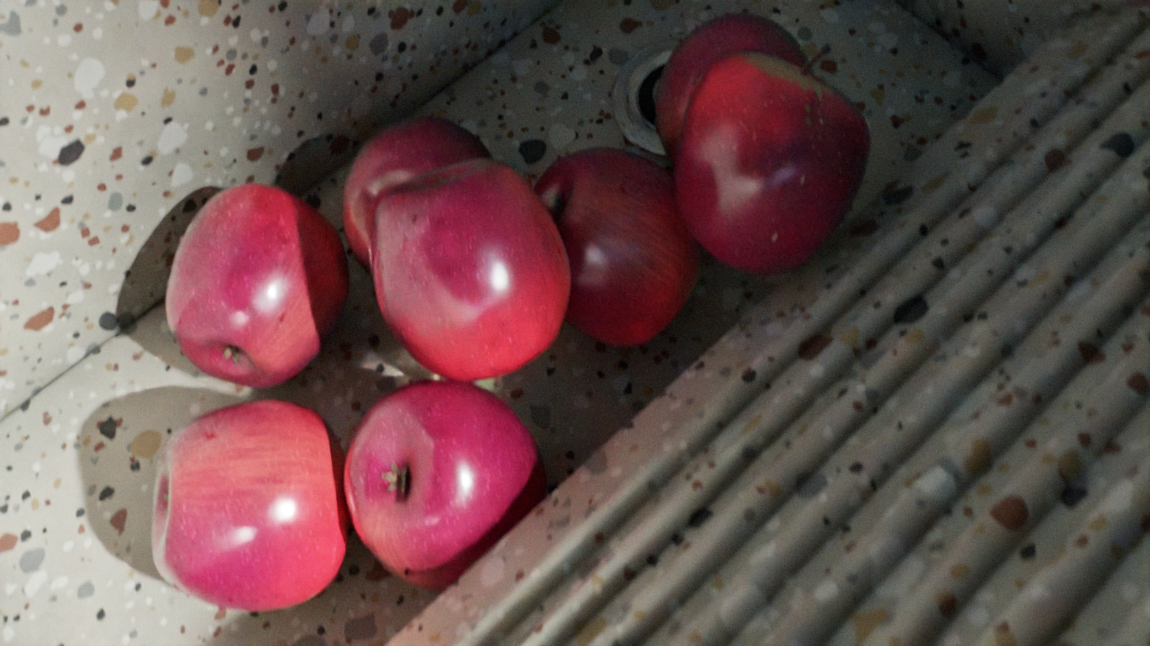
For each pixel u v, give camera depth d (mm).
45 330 487
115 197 468
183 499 391
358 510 397
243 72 475
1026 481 280
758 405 376
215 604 410
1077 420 288
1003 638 248
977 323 351
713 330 494
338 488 414
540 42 584
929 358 349
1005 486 291
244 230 444
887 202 441
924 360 349
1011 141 422
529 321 392
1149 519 258
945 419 323
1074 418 290
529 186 408
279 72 489
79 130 435
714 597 314
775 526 324
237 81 475
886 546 289
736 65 408
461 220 381
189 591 404
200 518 390
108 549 465
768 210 400
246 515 392
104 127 442
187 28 441
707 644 295
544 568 355
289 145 522
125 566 461
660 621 315
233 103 482
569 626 331
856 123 406
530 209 397
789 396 361
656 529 342
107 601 454
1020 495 278
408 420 393
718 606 301
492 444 395
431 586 407
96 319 504
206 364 466
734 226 407
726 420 376
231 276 438
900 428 321
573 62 575
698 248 458
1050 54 469
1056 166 399
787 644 279
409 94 559
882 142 536
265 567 397
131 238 489
